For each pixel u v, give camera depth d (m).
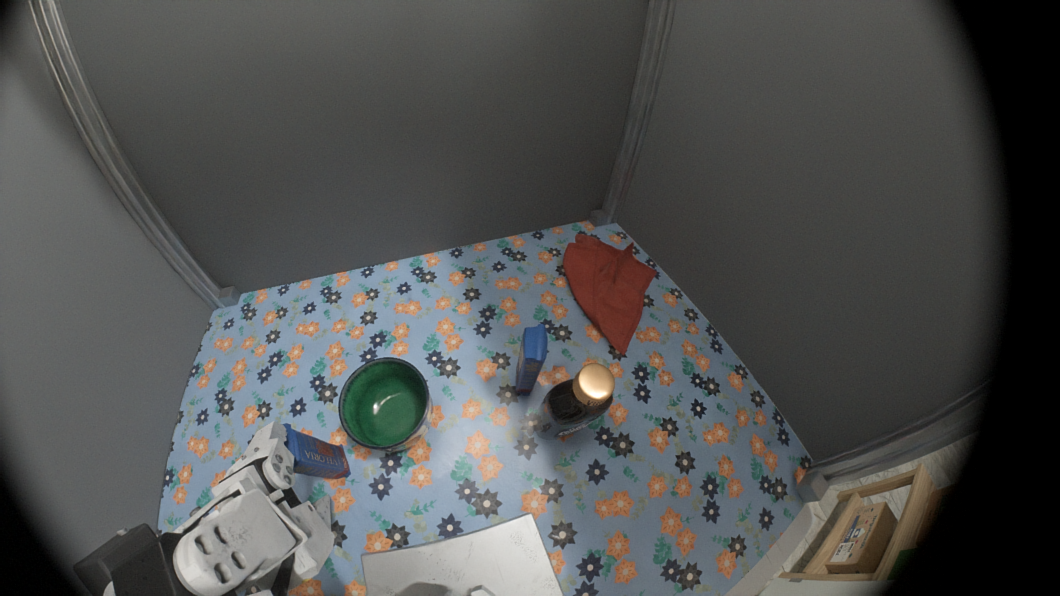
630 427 0.265
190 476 0.186
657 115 0.387
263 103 0.256
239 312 0.385
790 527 0.131
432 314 0.398
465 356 0.347
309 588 0.134
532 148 0.417
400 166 0.373
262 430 0.148
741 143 0.264
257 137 0.278
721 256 0.329
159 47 0.163
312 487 0.213
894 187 0.105
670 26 0.299
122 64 0.148
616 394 0.298
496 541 0.182
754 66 0.214
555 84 0.356
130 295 0.215
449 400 0.302
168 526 0.132
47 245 0.107
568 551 0.175
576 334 0.367
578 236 0.496
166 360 0.251
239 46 0.206
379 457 0.248
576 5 0.285
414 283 0.444
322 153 0.323
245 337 0.350
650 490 0.208
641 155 0.447
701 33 0.262
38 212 0.096
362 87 0.289
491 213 0.480
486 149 0.396
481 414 0.289
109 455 0.117
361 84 0.286
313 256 0.421
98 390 0.136
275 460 0.108
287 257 0.404
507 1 0.267
